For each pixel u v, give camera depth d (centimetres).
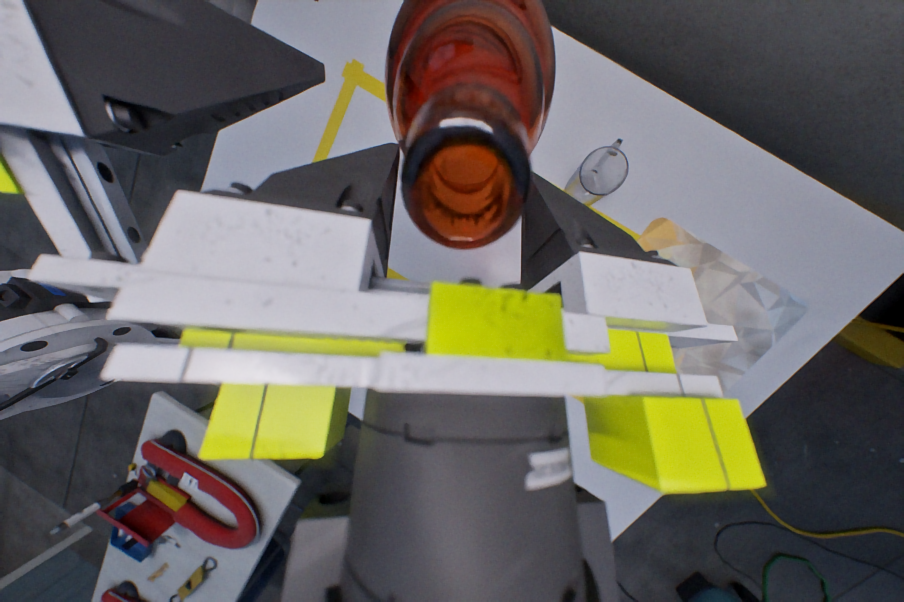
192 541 94.5
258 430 6.0
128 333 18.1
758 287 40.5
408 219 46.9
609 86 38.7
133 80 6.2
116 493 83.0
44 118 5.6
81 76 5.7
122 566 104.0
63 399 17.5
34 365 14.3
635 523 145.6
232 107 8.2
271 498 84.4
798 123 49.0
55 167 6.7
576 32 55.7
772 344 41.7
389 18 41.4
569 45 38.5
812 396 119.9
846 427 120.2
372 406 5.0
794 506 130.6
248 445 5.9
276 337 5.3
